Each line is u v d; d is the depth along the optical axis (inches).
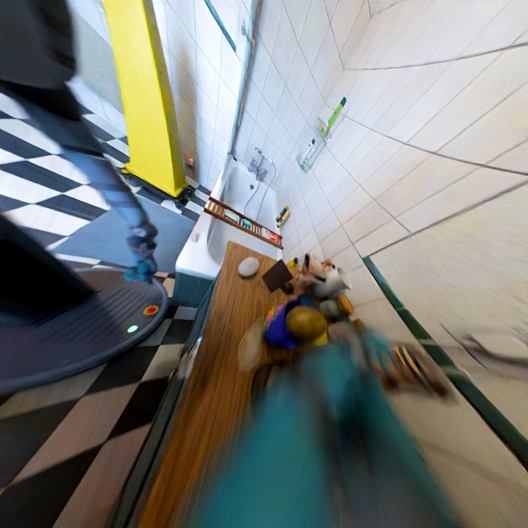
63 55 10.97
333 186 34.67
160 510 7.41
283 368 10.12
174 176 48.88
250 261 16.15
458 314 14.54
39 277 19.07
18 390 23.26
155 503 7.39
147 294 29.52
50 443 24.66
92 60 47.92
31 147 41.82
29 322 22.17
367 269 21.35
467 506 13.10
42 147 42.96
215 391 9.60
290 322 9.71
